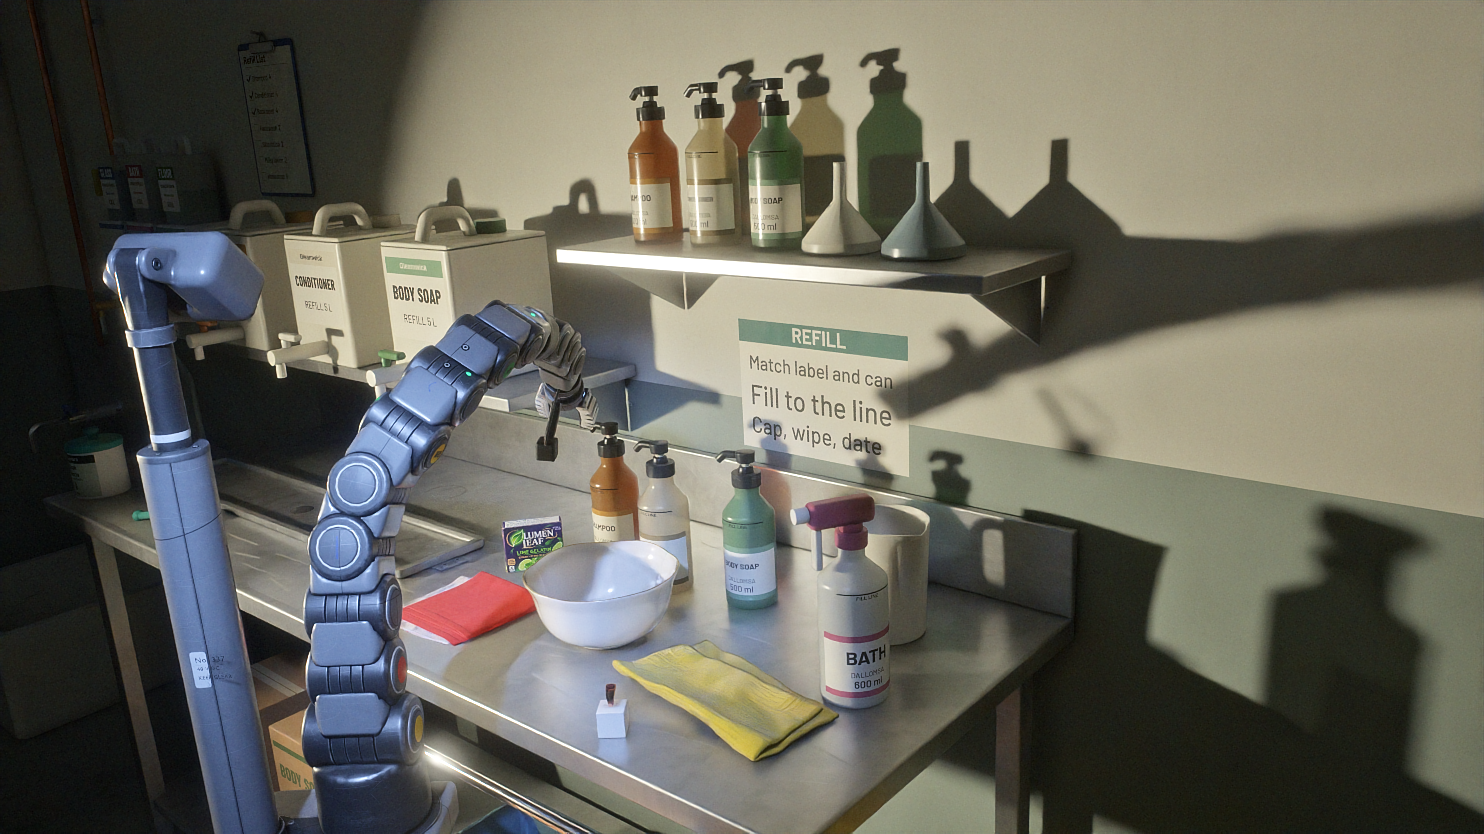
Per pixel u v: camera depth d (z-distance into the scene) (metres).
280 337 1.935
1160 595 1.399
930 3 1.404
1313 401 1.231
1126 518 1.403
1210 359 1.291
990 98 1.384
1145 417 1.356
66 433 3.586
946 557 1.569
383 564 1.005
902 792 1.752
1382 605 1.236
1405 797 1.270
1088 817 1.545
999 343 1.457
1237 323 1.262
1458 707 1.212
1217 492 1.323
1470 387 1.133
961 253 1.337
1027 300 1.370
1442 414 1.155
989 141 1.398
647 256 1.511
